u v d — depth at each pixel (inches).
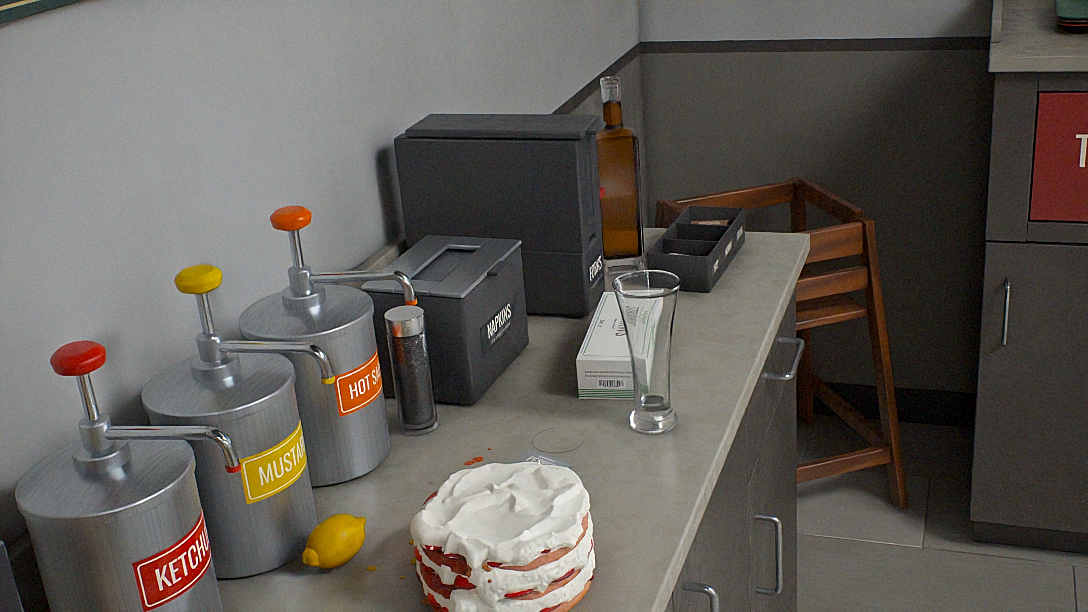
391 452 58.61
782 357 78.33
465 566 44.92
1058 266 95.97
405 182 71.37
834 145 121.90
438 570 45.87
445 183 70.56
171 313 54.82
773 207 126.32
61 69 47.57
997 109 92.97
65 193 48.14
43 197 47.04
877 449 113.74
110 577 41.92
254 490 48.71
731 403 60.44
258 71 60.22
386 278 53.87
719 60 122.31
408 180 71.26
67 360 41.12
